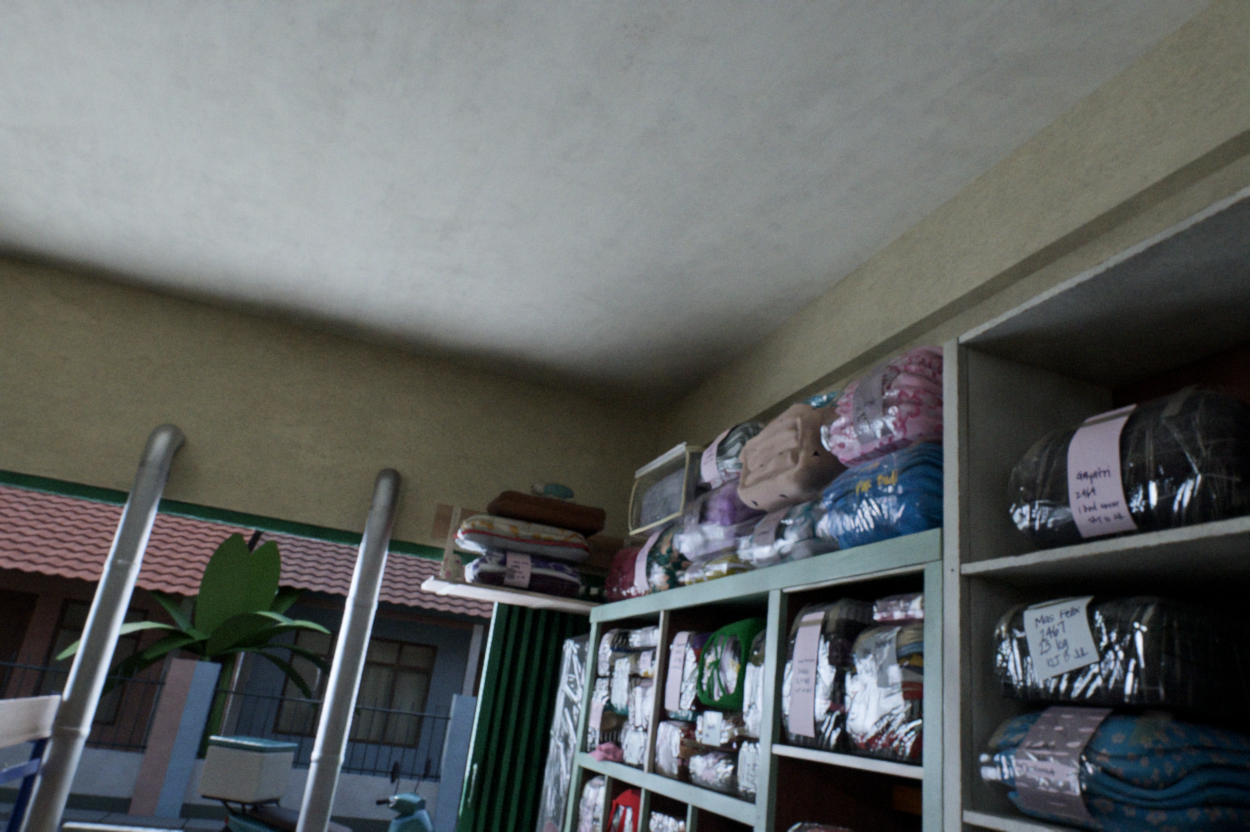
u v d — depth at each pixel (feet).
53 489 10.019
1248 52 4.710
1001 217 6.414
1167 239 3.714
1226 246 3.708
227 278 10.322
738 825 6.918
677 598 8.016
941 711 4.371
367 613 10.278
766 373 9.753
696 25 5.668
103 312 10.677
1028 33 5.393
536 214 8.117
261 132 7.405
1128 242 5.462
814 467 6.211
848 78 5.953
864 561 5.287
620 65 6.106
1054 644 3.841
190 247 9.658
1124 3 5.094
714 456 7.999
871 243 7.883
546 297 9.757
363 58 6.363
